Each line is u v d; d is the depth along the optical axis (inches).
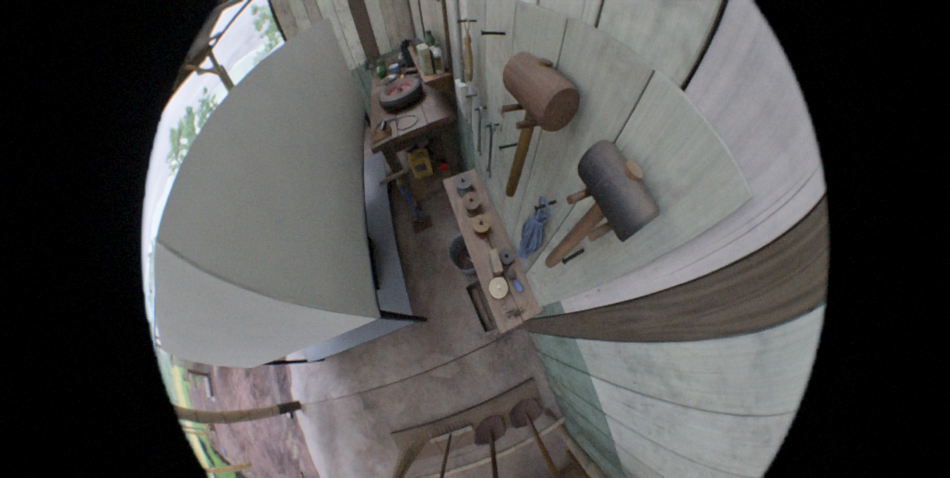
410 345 53.97
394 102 39.52
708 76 2.47
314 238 17.40
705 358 5.37
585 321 19.34
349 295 21.67
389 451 40.32
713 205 4.08
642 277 10.08
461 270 56.95
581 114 9.64
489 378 50.90
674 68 3.75
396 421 44.72
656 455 8.56
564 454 40.58
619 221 6.83
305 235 15.80
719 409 3.47
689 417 5.83
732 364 3.39
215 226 4.25
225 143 4.56
